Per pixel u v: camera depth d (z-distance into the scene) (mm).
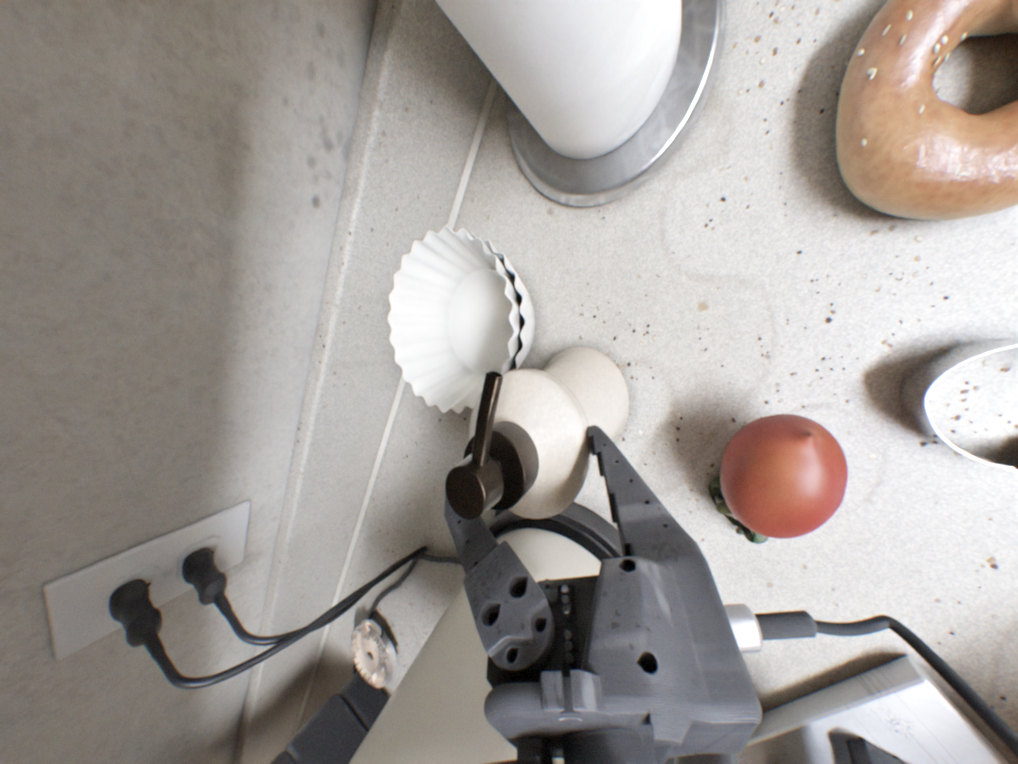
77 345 169
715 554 251
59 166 139
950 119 148
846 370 201
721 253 220
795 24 189
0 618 198
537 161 254
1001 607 187
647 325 248
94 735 294
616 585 90
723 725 75
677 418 248
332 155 221
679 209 227
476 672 178
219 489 275
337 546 431
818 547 221
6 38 118
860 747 207
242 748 502
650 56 174
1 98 122
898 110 155
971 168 147
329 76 199
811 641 231
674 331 240
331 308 257
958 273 175
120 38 136
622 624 84
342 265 245
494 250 237
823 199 194
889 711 203
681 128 211
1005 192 146
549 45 139
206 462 254
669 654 80
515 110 256
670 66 200
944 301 179
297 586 401
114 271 167
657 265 239
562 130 202
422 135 243
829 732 219
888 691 202
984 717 75
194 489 257
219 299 209
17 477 174
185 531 263
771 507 176
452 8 130
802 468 165
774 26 193
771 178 203
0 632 201
